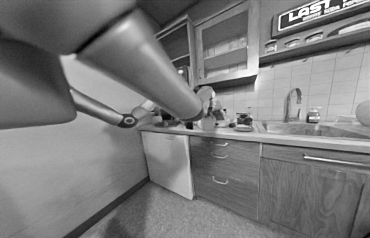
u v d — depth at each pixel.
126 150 0.976
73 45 0.076
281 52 0.714
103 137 0.817
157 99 0.163
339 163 0.428
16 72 0.102
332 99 0.751
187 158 0.824
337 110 0.749
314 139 0.447
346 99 0.719
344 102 0.726
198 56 0.875
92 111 0.369
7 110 0.107
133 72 0.108
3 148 0.479
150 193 1.027
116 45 0.083
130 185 1.014
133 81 0.120
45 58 0.121
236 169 0.660
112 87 0.868
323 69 0.743
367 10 0.610
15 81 0.103
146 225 0.743
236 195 0.697
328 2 0.641
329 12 0.647
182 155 0.834
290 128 0.789
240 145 0.617
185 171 0.854
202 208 0.844
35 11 0.055
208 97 0.401
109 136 0.853
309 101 0.811
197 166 0.819
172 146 0.872
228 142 0.650
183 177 0.882
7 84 0.101
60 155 0.628
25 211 0.529
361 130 0.543
